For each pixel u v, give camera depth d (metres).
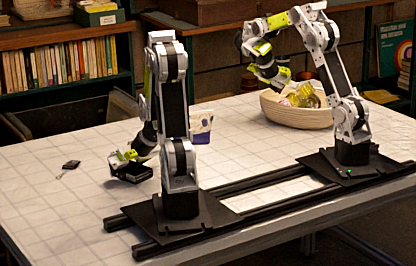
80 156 2.313
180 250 1.791
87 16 3.226
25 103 3.414
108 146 2.384
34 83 3.212
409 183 2.157
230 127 2.522
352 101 2.066
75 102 2.958
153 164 2.252
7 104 3.371
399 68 4.636
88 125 3.021
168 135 1.813
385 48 4.550
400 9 4.580
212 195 2.006
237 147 2.363
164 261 1.770
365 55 4.388
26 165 2.256
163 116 1.799
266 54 2.325
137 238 1.846
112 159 2.070
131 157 2.068
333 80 2.093
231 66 4.071
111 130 2.510
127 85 3.500
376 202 2.138
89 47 3.287
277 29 2.269
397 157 2.277
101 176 2.178
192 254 1.809
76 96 3.535
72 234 1.868
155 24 3.423
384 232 3.451
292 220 1.952
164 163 1.807
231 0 3.320
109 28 3.250
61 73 3.270
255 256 3.272
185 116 1.815
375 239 3.394
